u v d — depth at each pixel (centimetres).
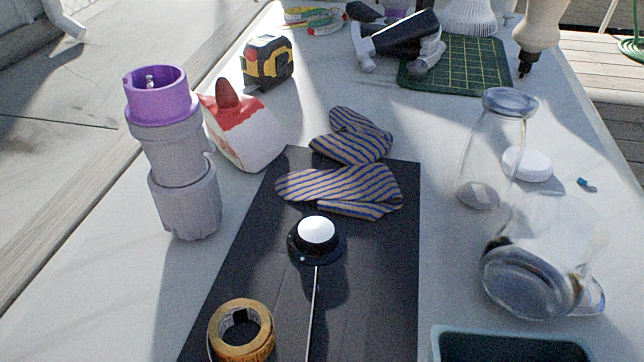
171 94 30.4
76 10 260.0
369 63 65.8
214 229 40.3
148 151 33.3
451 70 67.3
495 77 65.7
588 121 56.6
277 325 33.7
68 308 35.0
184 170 34.8
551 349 24.1
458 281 37.0
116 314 34.5
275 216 42.8
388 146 49.8
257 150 47.1
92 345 32.5
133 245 40.2
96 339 32.9
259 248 39.6
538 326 33.7
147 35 232.3
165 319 34.2
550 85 64.2
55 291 36.3
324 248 37.8
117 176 120.3
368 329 33.5
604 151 51.5
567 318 34.3
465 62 69.6
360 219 42.7
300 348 32.2
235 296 35.6
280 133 49.6
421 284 36.8
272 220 42.4
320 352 32.0
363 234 41.1
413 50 68.8
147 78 31.6
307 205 44.1
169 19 250.8
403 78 65.0
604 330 33.5
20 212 128.8
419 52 68.6
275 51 60.5
